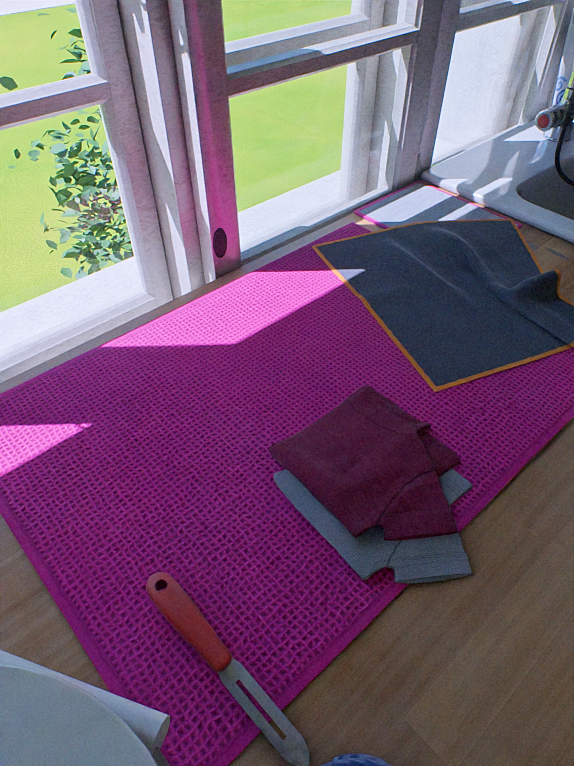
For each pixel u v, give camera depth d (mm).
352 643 401
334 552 449
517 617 414
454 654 396
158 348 624
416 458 496
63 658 393
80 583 430
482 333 641
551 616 415
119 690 376
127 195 680
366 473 481
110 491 489
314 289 704
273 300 688
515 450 522
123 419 549
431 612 417
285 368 601
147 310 795
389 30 721
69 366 603
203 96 579
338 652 394
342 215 856
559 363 607
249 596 423
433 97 844
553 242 791
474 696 376
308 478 471
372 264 743
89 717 215
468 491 490
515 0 862
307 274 728
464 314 664
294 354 617
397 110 825
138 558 444
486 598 425
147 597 422
